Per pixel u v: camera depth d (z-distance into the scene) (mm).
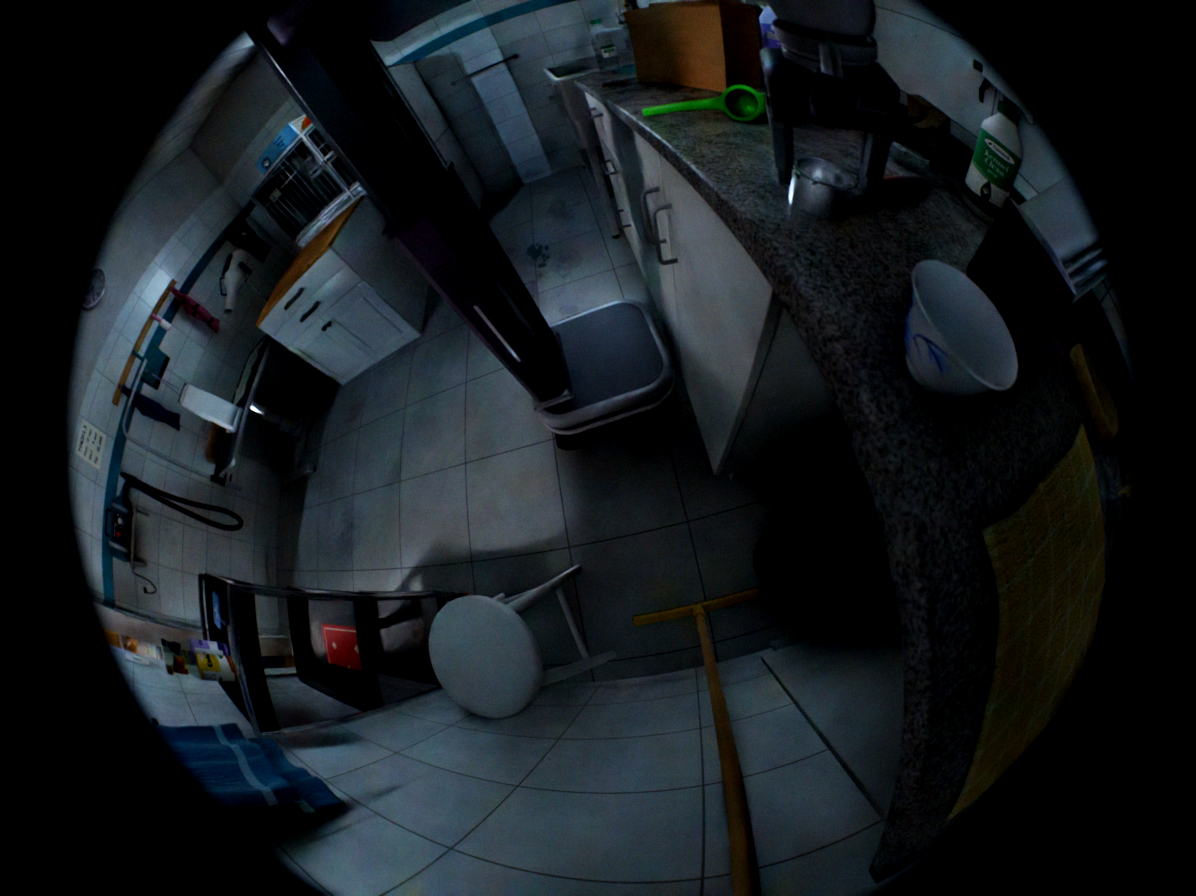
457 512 1194
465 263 485
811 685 429
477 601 599
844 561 637
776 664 601
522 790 299
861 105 87
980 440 108
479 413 1336
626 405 925
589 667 730
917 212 175
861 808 94
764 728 372
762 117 293
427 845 123
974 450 108
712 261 380
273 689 427
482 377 1407
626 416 982
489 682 530
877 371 143
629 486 1073
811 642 644
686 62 353
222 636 334
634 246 1183
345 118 191
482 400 1358
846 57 54
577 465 1144
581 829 203
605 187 1260
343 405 1674
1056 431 73
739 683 605
